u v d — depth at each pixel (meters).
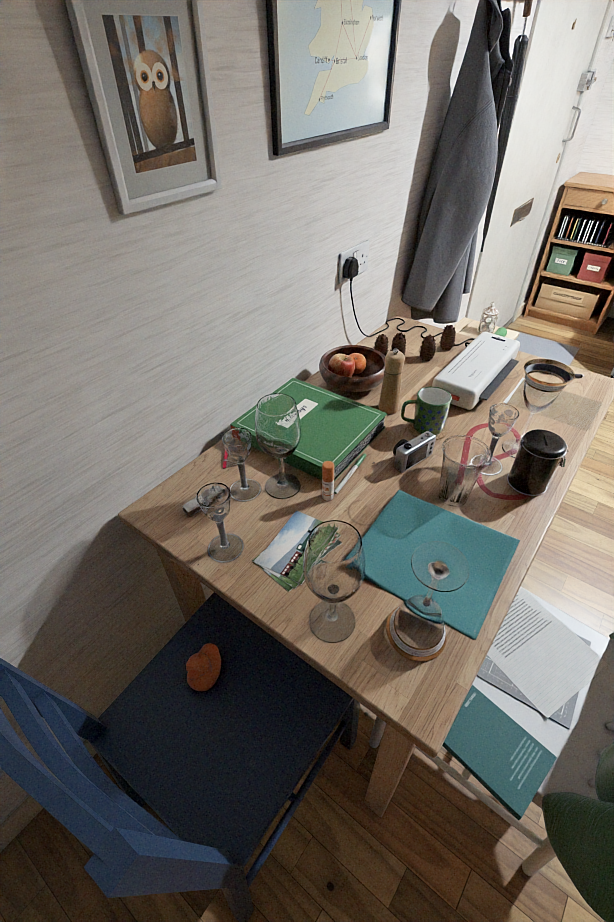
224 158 0.856
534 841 0.988
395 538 0.902
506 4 1.432
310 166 1.042
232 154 0.867
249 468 1.075
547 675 0.994
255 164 0.918
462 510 0.972
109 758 0.893
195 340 0.982
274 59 0.837
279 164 0.968
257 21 0.798
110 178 0.707
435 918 1.049
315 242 1.166
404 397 1.280
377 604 0.813
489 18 1.202
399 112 1.223
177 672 1.012
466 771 1.080
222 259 0.950
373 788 1.069
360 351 1.360
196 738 0.916
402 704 0.690
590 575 1.708
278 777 0.866
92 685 1.182
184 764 0.884
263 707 0.957
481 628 0.777
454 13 1.238
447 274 1.566
